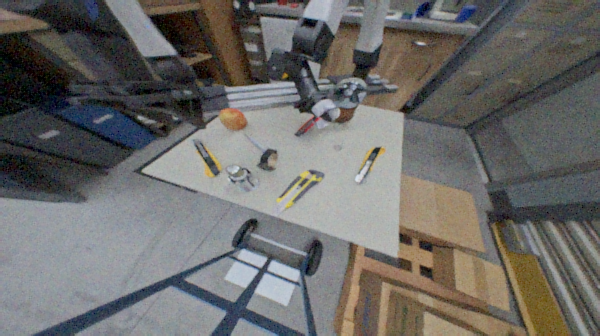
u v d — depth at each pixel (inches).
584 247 25.49
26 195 29.57
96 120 37.56
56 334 6.25
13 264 29.78
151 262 30.84
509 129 48.67
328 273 30.84
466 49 46.27
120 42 6.30
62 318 25.53
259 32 53.88
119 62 6.46
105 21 5.80
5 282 28.08
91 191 39.93
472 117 57.47
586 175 29.74
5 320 25.14
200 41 56.50
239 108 19.37
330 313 27.17
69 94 40.41
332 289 29.28
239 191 12.61
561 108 39.07
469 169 49.84
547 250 29.09
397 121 19.84
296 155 15.39
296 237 34.85
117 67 6.50
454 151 54.98
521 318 27.67
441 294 26.11
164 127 57.05
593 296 23.11
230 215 37.41
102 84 6.34
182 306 27.00
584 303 23.58
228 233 34.82
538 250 29.87
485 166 50.72
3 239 32.35
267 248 33.22
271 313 26.88
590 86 35.96
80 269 29.69
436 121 63.94
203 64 66.08
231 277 29.66
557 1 30.81
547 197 33.24
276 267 30.94
